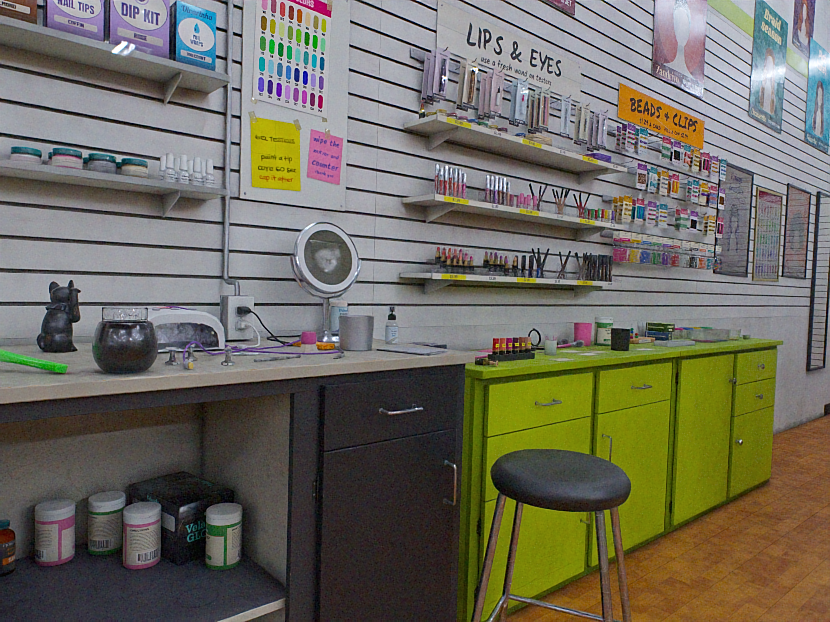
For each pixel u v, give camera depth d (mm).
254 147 1725
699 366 2735
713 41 3632
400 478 1393
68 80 1435
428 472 1450
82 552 1437
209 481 1557
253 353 1327
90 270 1476
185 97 1603
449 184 2138
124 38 1378
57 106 1412
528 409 1938
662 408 2527
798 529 2750
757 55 4021
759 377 3217
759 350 3249
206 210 1656
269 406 1366
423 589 1460
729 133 3817
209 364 1168
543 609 1995
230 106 1662
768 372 3299
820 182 5022
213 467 1613
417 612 1451
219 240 1684
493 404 1825
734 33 3787
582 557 2189
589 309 2897
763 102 4129
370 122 2015
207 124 1645
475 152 2331
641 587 2164
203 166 1572
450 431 1491
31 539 1415
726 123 3781
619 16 2932
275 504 1346
